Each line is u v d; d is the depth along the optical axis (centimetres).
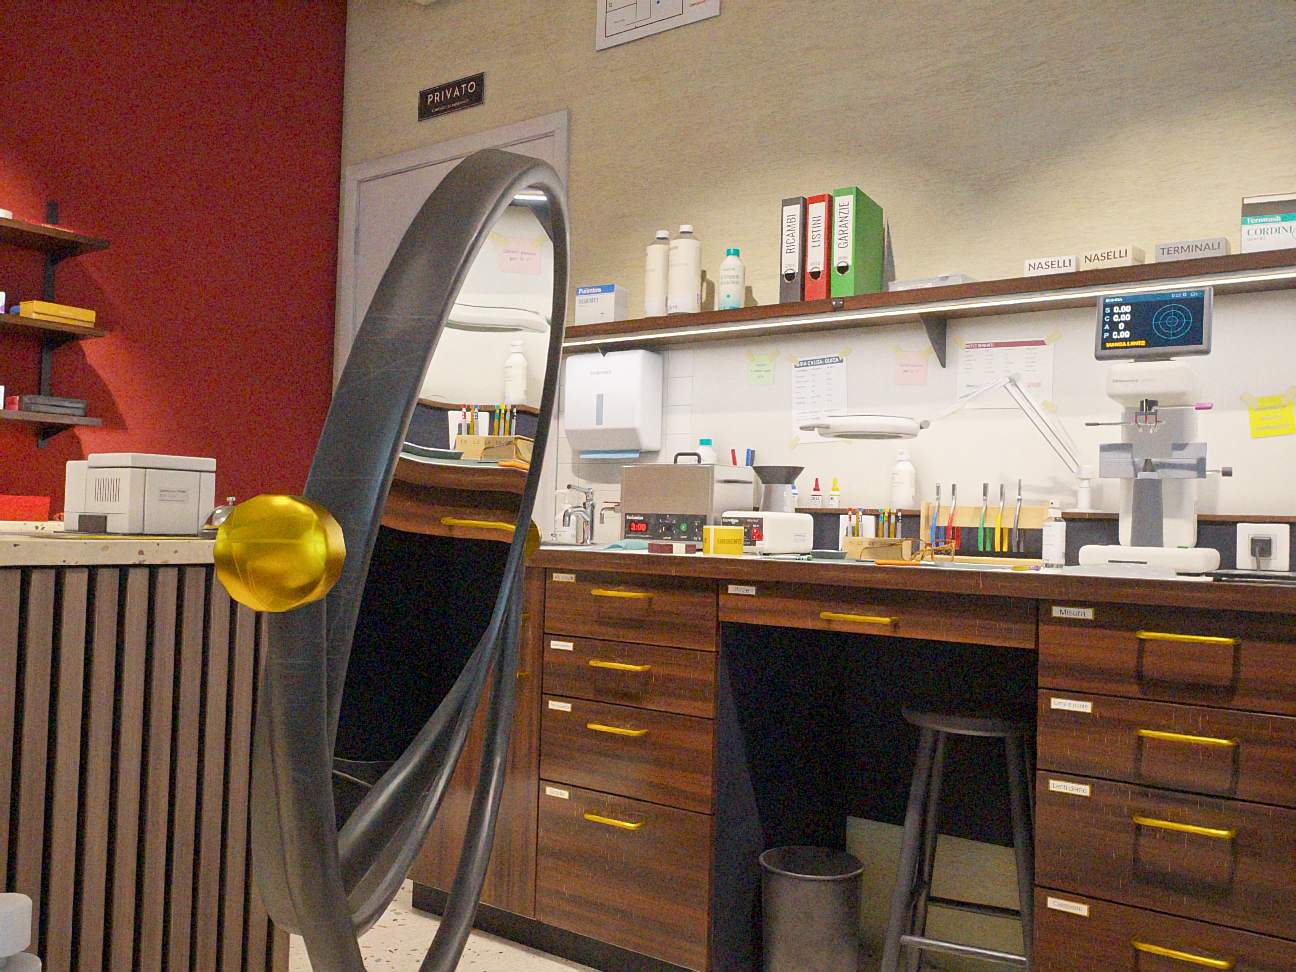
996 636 186.1
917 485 255.9
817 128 276.7
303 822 16.3
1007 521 228.0
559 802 241.4
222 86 352.9
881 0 267.8
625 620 232.8
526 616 247.7
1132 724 172.8
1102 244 234.8
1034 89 244.8
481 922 263.4
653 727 227.3
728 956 223.4
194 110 345.4
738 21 292.2
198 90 346.4
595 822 235.3
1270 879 160.8
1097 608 176.6
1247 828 162.8
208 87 349.1
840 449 268.0
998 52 250.0
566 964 244.7
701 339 290.4
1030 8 246.1
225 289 354.1
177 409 341.4
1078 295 217.5
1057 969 178.0
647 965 234.3
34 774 134.6
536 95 334.5
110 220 324.6
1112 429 230.9
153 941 146.7
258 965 159.2
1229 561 209.8
